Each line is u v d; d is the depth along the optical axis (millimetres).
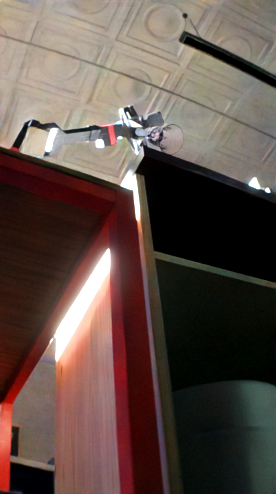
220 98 3384
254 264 1149
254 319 936
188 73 3202
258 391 673
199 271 800
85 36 2931
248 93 3347
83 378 886
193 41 2272
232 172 3944
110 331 803
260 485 555
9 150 712
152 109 3430
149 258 742
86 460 746
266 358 1081
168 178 924
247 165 3884
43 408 5366
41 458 4846
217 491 551
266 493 548
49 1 2703
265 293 868
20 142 1109
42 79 3158
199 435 616
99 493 648
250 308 902
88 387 841
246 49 3067
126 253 673
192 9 2823
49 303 1005
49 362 5880
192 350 1011
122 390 516
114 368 558
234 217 1019
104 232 802
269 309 912
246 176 3986
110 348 780
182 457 607
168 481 472
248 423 624
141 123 1286
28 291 969
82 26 2873
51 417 5320
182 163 923
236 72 3214
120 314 592
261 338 1001
